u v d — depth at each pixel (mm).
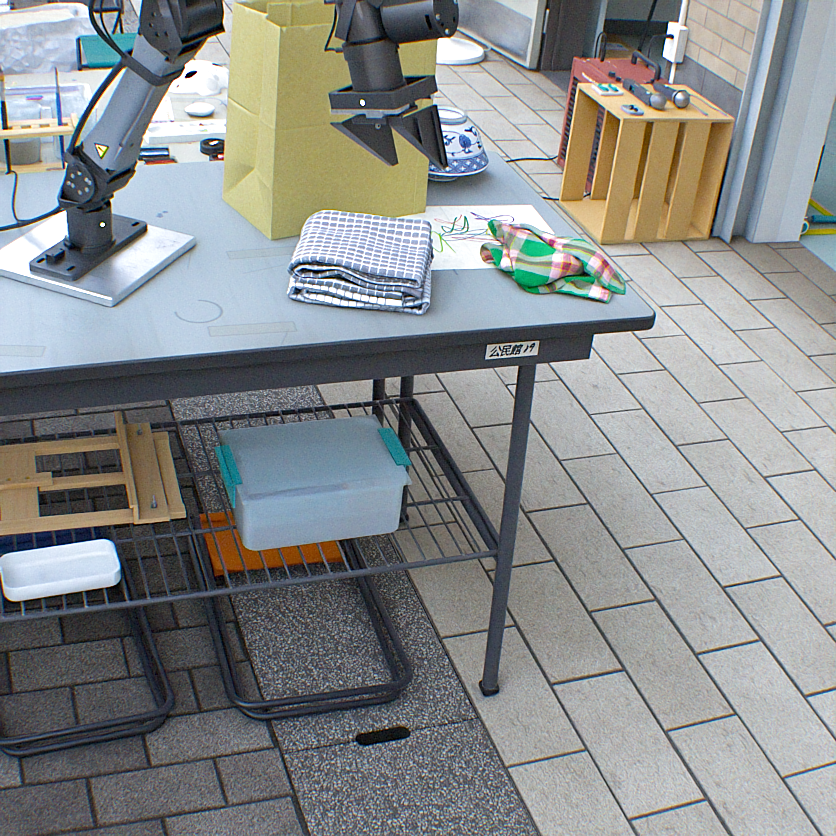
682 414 2853
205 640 2080
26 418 2570
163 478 1938
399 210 1807
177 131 2100
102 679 1976
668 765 1945
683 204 3618
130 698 1947
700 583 2343
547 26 4907
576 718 2016
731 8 3676
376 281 1535
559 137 4351
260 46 1623
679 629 2230
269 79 1602
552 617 2222
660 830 1829
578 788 1888
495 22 5124
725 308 3344
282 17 1691
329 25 1581
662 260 3560
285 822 1777
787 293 3473
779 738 2013
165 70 1388
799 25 3367
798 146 3599
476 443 2667
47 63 3660
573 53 5015
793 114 3526
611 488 2578
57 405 1439
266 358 1466
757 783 1925
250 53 1639
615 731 1999
